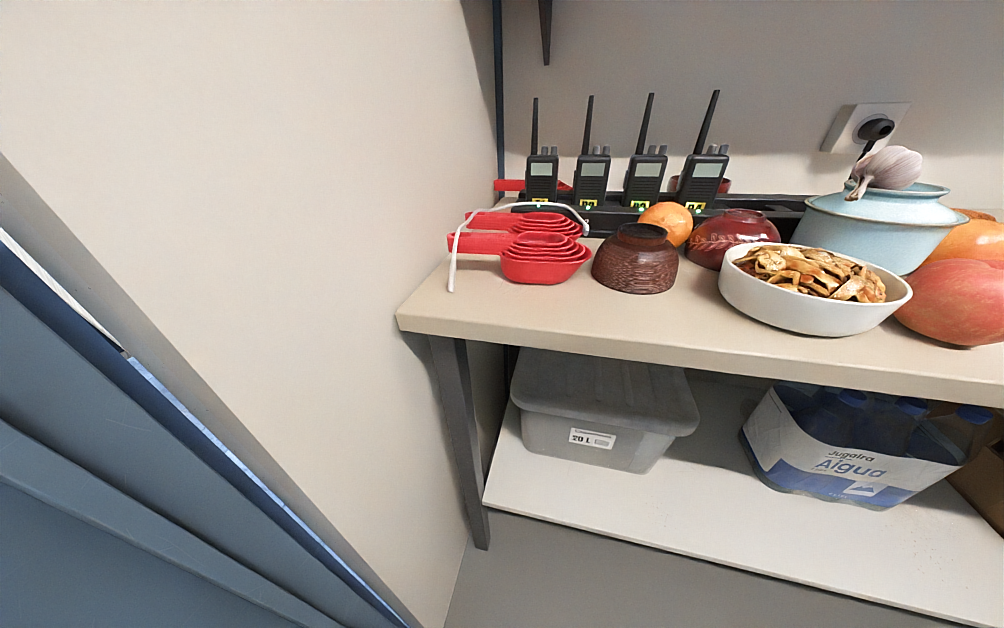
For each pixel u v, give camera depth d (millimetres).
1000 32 496
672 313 340
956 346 282
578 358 758
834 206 371
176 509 175
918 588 563
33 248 142
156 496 165
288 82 212
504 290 395
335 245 271
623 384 681
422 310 360
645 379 694
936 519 654
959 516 657
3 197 125
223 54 173
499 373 1131
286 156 217
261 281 209
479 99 594
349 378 310
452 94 473
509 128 738
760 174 677
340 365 295
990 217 430
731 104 621
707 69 600
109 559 163
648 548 882
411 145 375
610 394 660
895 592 559
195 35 160
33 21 113
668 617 762
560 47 631
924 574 579
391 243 356
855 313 264
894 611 759
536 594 805
